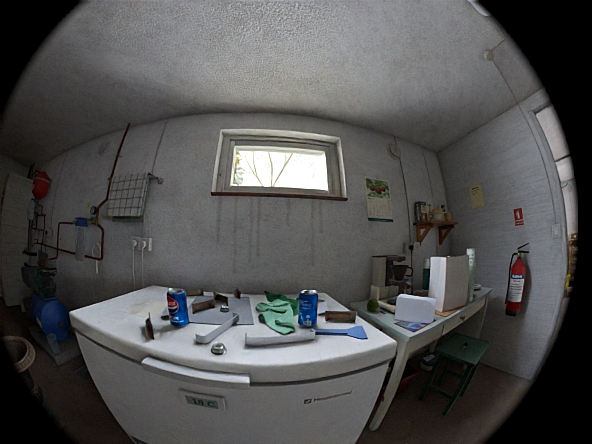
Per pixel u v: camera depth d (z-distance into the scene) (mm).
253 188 1184
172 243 988
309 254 1062
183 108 1007
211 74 749
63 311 601
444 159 1225
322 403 297
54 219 836
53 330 399
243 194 1048
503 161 525
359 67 665
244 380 267
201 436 239
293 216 1081
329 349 361
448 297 594
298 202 1095
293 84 872
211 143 1089
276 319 525
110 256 916
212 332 398
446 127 905
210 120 1111
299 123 1171
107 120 845
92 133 902
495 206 679
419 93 704
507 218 555
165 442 202
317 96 964
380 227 1134
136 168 1014
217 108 1070
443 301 597
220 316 558
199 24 393
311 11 365
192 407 262
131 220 920
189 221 1015
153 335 325
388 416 497
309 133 1173
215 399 266
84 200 925
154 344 302
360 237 1109
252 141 1227
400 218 1163
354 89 848
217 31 460
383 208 1153
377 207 1148
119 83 568
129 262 934
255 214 1060
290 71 767
